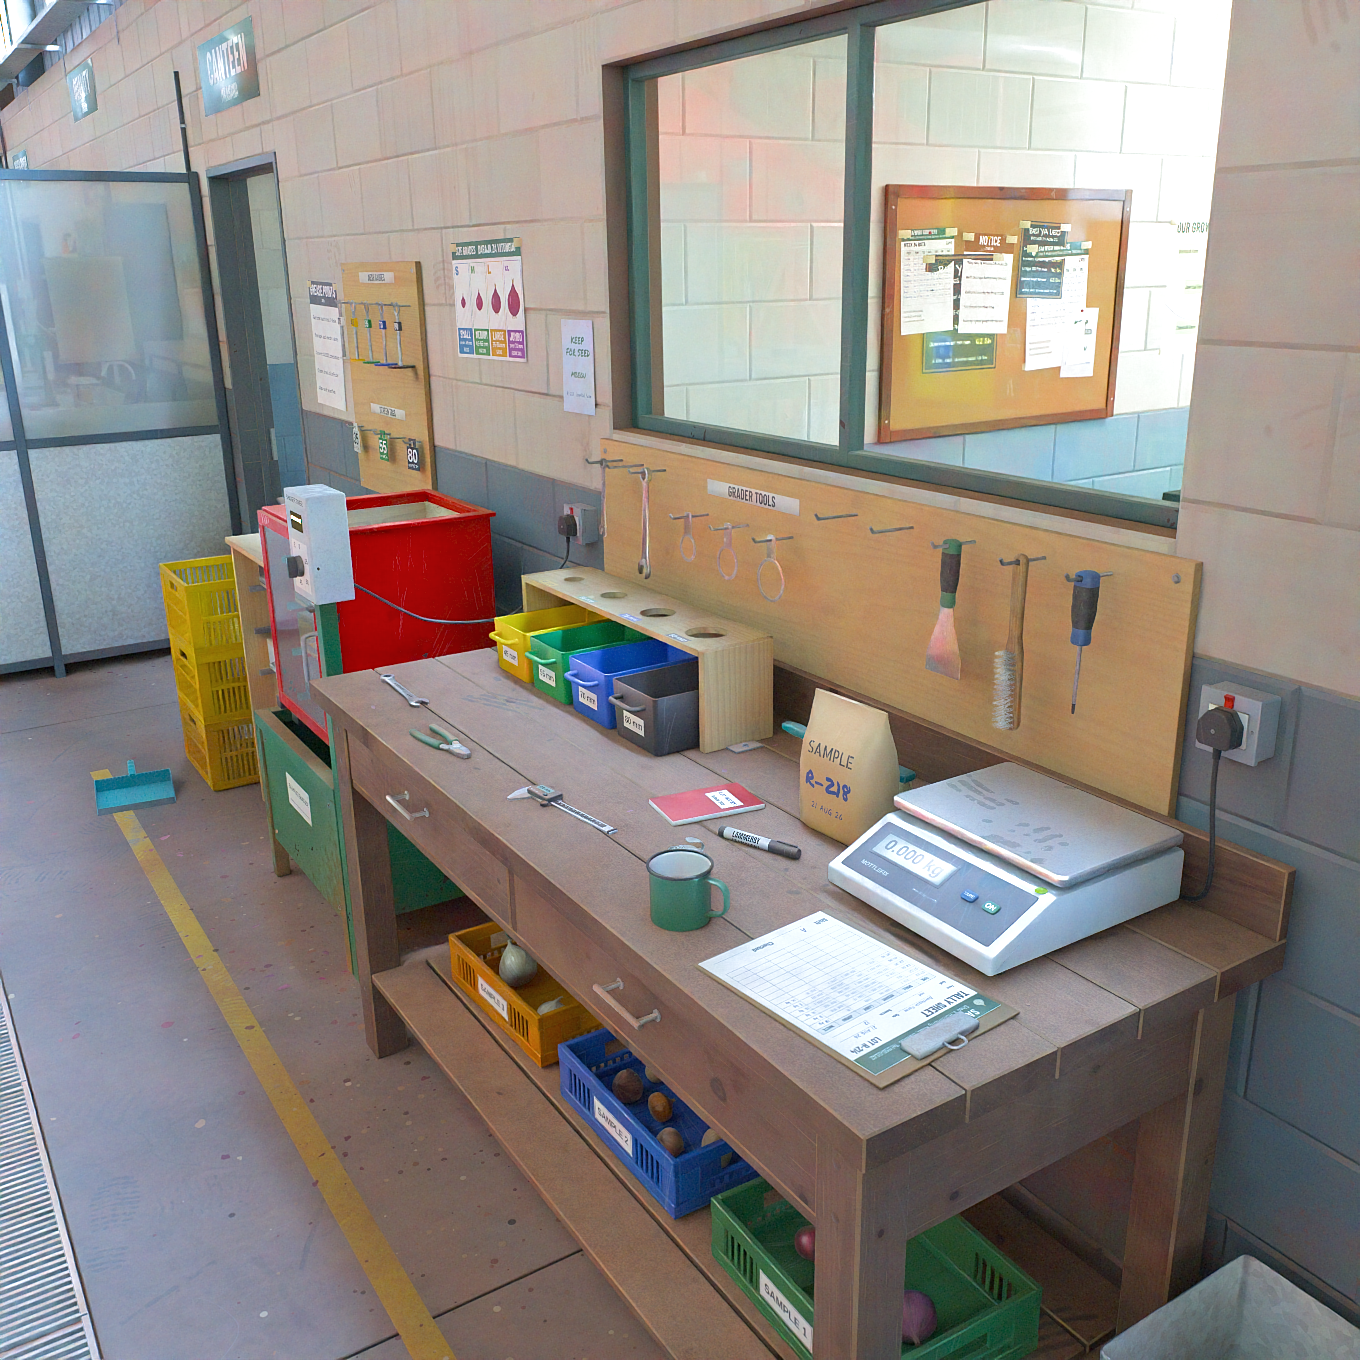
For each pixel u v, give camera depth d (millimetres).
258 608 4161
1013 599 1863
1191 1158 1722
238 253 5474
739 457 2509
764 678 2311
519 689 2642
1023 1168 1528
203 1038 3010
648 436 2787
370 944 2834
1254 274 1542
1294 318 1510
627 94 2706
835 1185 1395
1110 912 1627
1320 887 1614
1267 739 1618
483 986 2661
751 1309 1925
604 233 2784
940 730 2089
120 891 3727
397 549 3195
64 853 3975
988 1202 2135
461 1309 2218
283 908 3613
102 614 5727
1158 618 1724
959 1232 1929
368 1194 2496
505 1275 2291
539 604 2820
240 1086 2831
